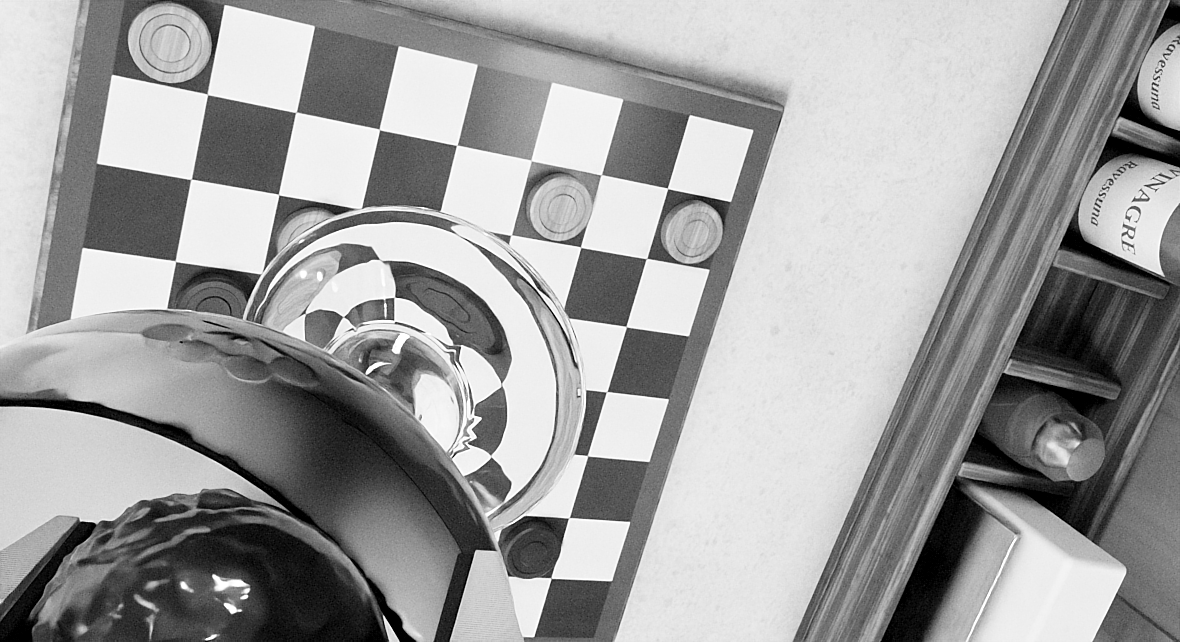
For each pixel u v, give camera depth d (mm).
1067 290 698
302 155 502
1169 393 677
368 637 128
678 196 574
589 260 569
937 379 665
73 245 481
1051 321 702
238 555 122
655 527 658
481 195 537
